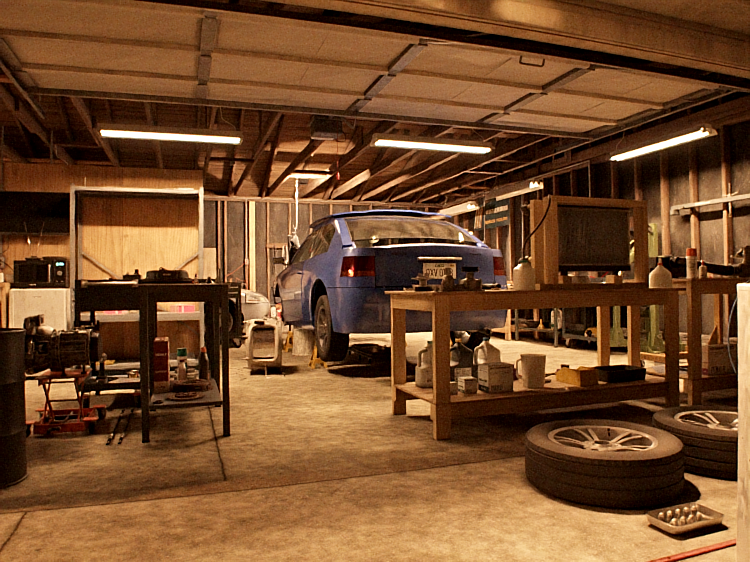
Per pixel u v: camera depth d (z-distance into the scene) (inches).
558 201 134.82
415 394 132.17
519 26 111.64
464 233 226.50
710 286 149.47
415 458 108.77
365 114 187.36
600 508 82.29
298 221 433.65
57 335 126.08
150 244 235.00
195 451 114.27
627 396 139.86
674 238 251.12
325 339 214.30
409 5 103.38
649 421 133.49
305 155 292.12
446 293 121.51
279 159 382.92
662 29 123.08
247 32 127.98
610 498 81.26
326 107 185.70
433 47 137.84
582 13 116.11
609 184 290.33
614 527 75.57
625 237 146.52
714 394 163.02
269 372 220.11
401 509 83.76
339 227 214.63
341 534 75.35
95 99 301.51
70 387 187.70
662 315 257.92
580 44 120.06
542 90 165.88
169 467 103.90
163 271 123.59
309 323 236.44
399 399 144.75
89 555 68.65
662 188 252.91
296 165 314.94
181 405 123.27
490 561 67.13
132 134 191.76
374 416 144.44
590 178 299.13
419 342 328.86
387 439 122.60
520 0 111.35
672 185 251.68
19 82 152.63
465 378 132.90
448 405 122.52
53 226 219.08
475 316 197.07
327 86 164.65
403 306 139.03
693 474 95.45
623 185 280.85
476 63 148.16
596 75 156.53
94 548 70.60
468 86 166.32
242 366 237.16
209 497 88.93
